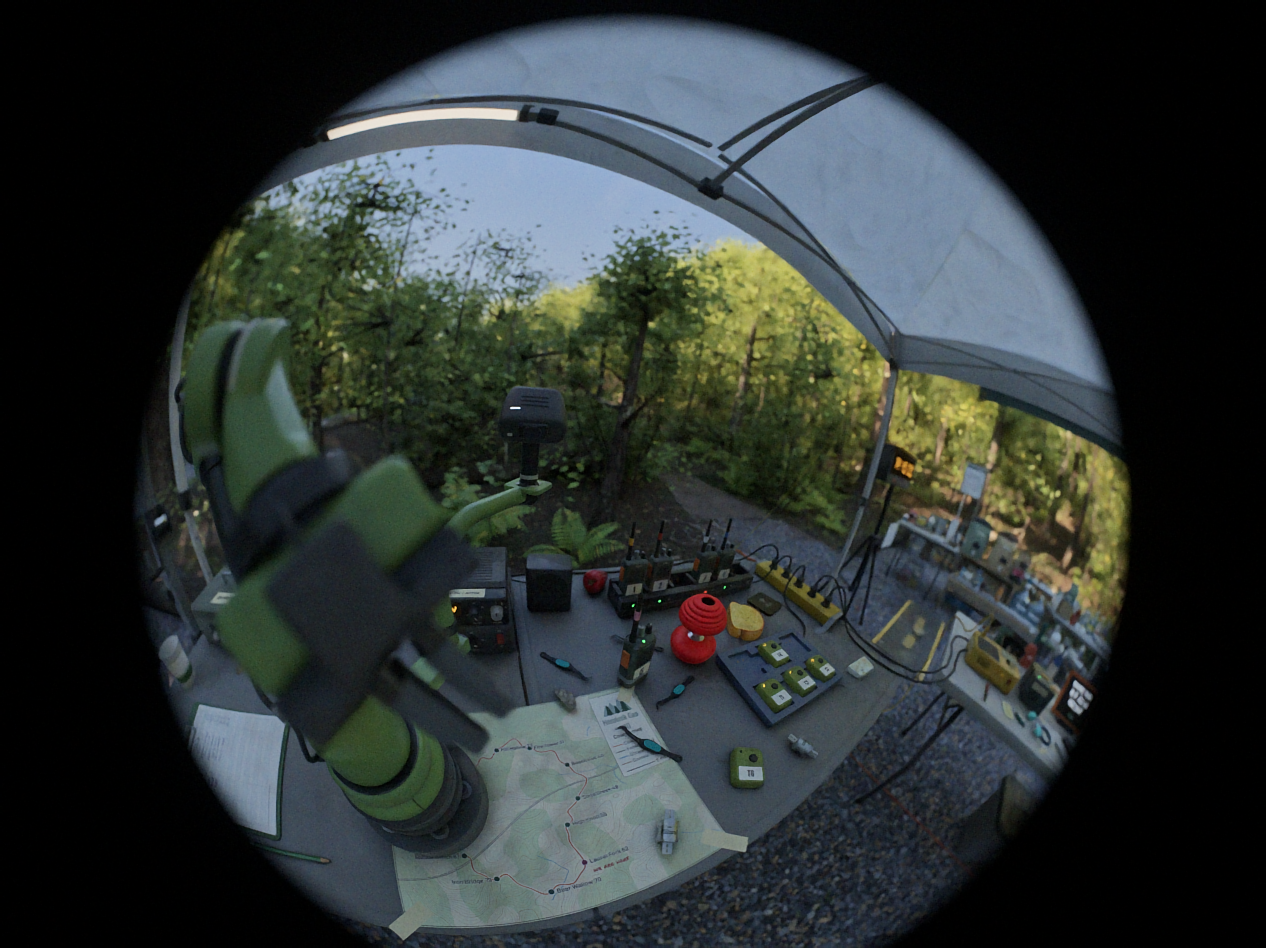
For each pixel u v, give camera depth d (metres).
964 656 0.510
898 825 0.411
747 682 0.489
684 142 0.370
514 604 0.640
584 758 0.335
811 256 0.690
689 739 0.387
